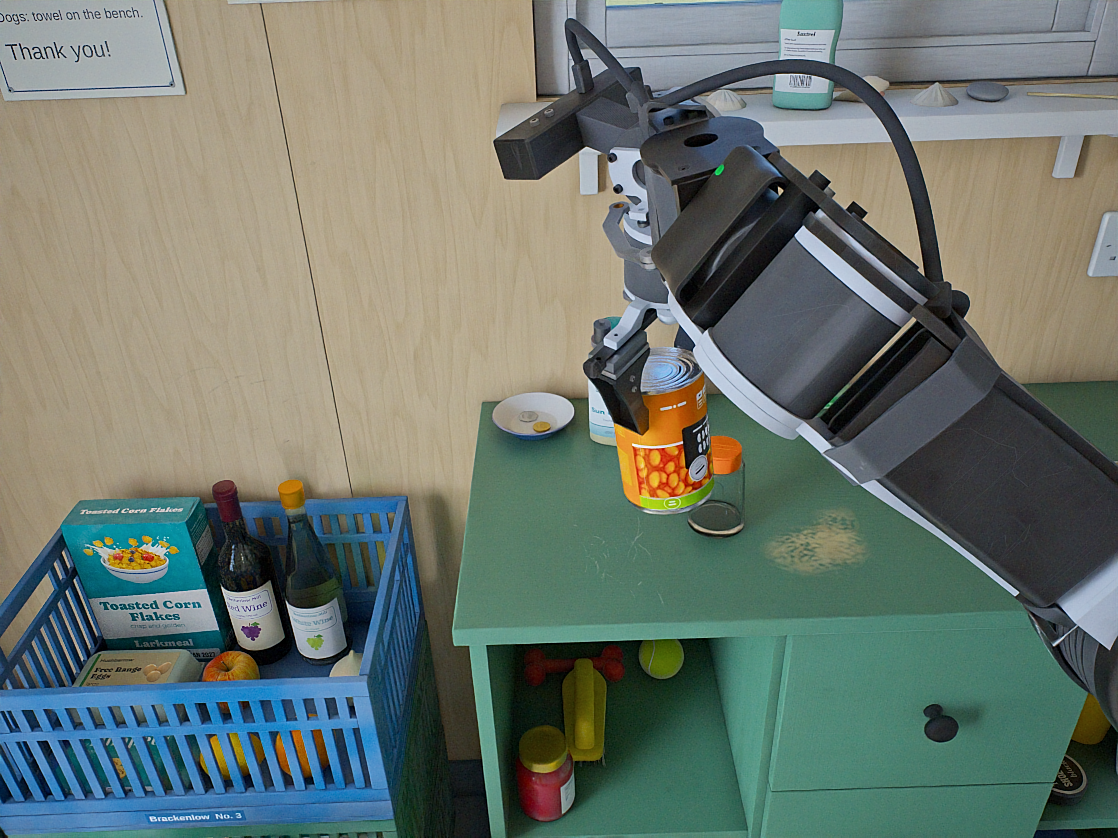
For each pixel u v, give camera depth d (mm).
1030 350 1213
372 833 1110
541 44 1034
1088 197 1105
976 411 338
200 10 984
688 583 902
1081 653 389
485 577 920
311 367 1211
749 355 352
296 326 1180
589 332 1190
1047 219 1119
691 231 418
